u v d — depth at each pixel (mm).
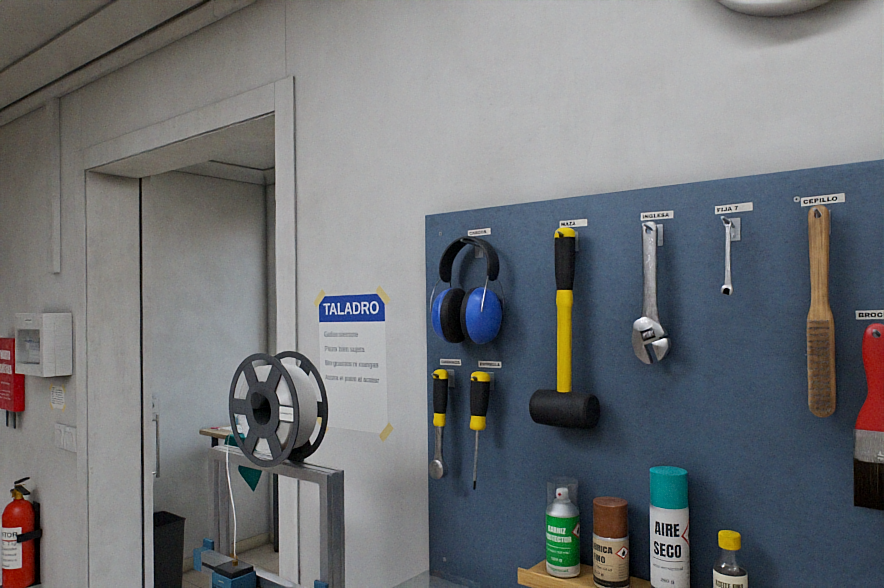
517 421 1157
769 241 904
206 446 4199
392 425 1384
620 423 1038
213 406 4242
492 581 1190
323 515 1123
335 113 1494
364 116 1436
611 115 1080
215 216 4274
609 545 973
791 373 887
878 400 793
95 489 2293
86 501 2274
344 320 1474
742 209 926
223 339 4306
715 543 949
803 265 878
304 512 1562
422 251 1333
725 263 908
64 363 2333
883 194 823
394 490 1381
